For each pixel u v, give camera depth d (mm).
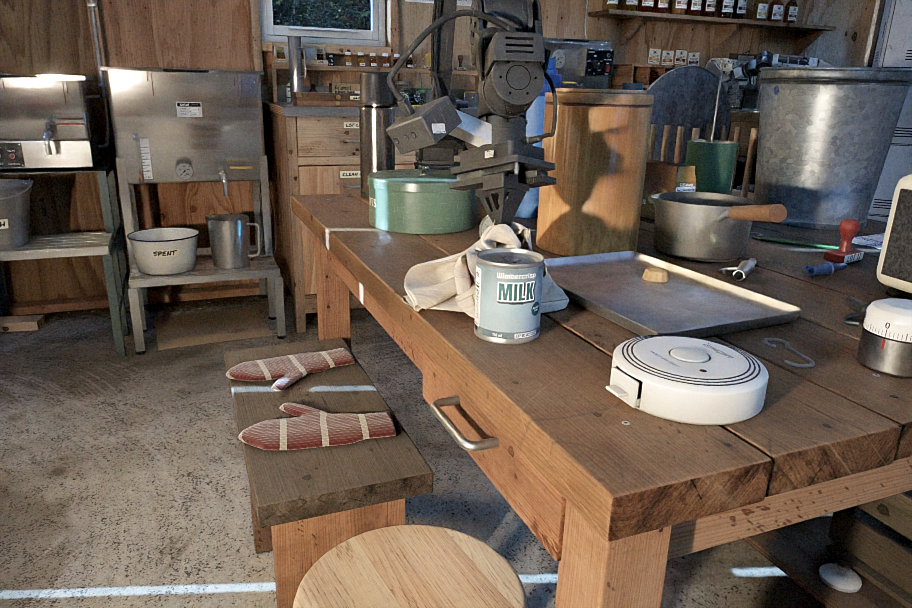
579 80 3199
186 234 2691
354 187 2663
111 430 1997
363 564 823
